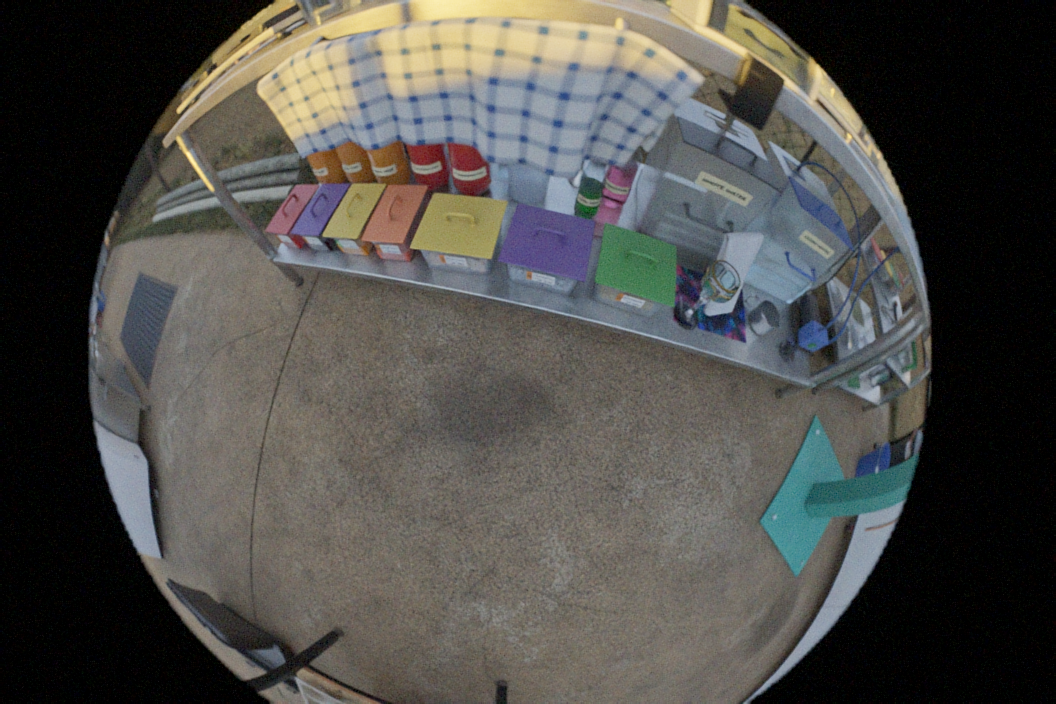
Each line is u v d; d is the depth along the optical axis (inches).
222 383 35.71
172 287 41.39
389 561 30.15
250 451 33.10
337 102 9.25
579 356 37.12
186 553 25.48
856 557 16.37
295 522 30.79
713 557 29.55
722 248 24.54
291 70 7.00
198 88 5.85
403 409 35.31
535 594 29.28
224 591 24.88
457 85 8.87
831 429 33.44
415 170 31.32
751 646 22.48
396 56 7.29
